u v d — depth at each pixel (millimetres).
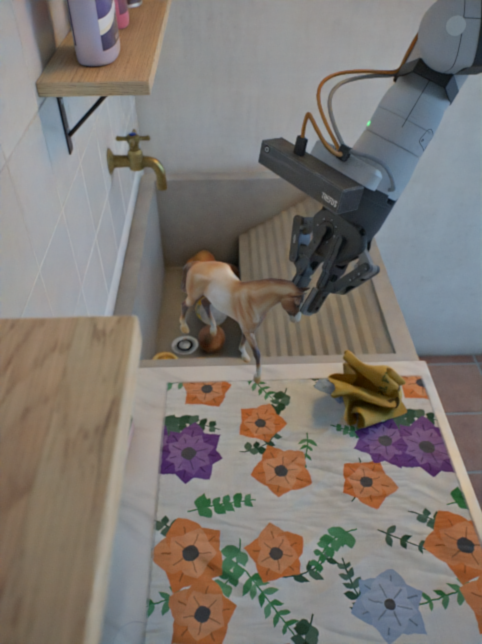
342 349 1212
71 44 858
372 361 1094
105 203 1155
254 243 1686
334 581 756
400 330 1158
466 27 546
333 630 711
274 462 892
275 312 1419
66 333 287
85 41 756
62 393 258
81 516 213
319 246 684
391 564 772
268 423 949
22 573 198
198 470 883
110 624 719
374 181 580
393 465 887
